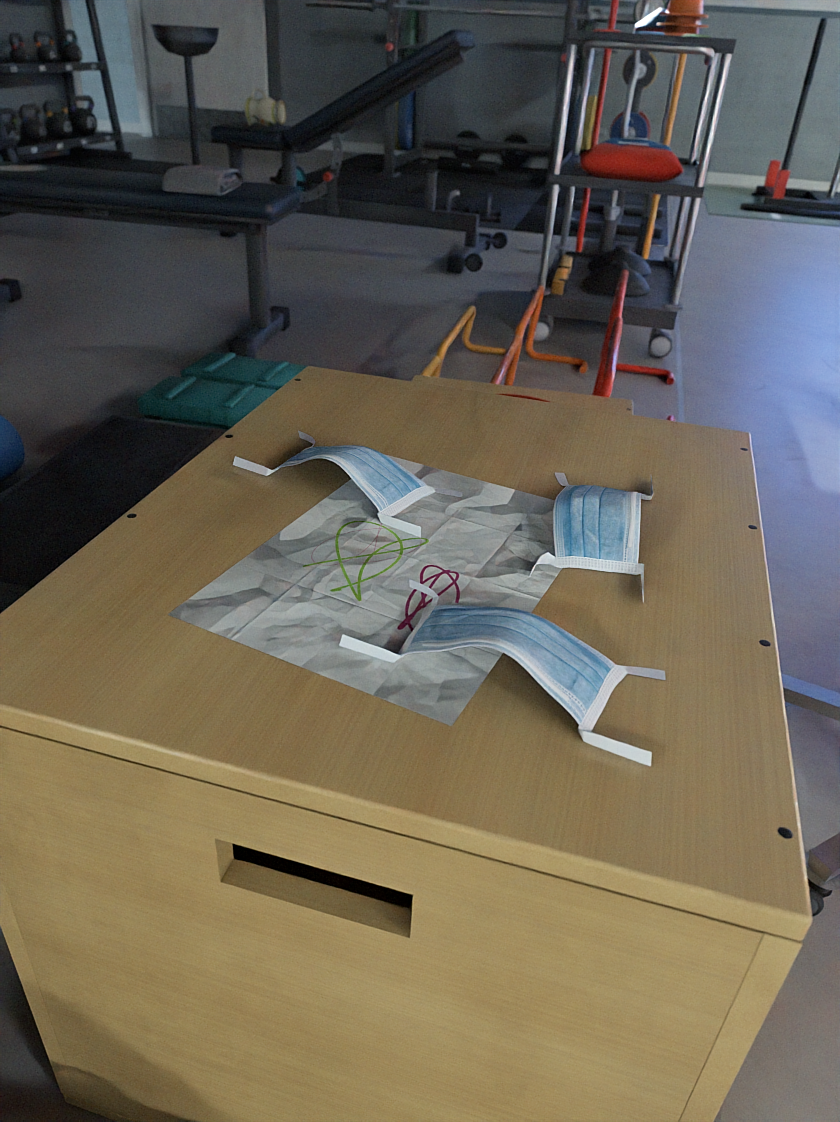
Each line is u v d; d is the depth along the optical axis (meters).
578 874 0.411
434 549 0.641
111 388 2.203
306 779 0.440
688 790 0.447
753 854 0.413
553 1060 0.501
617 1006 0.456
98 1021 0.649
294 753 0.455
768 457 2.042
